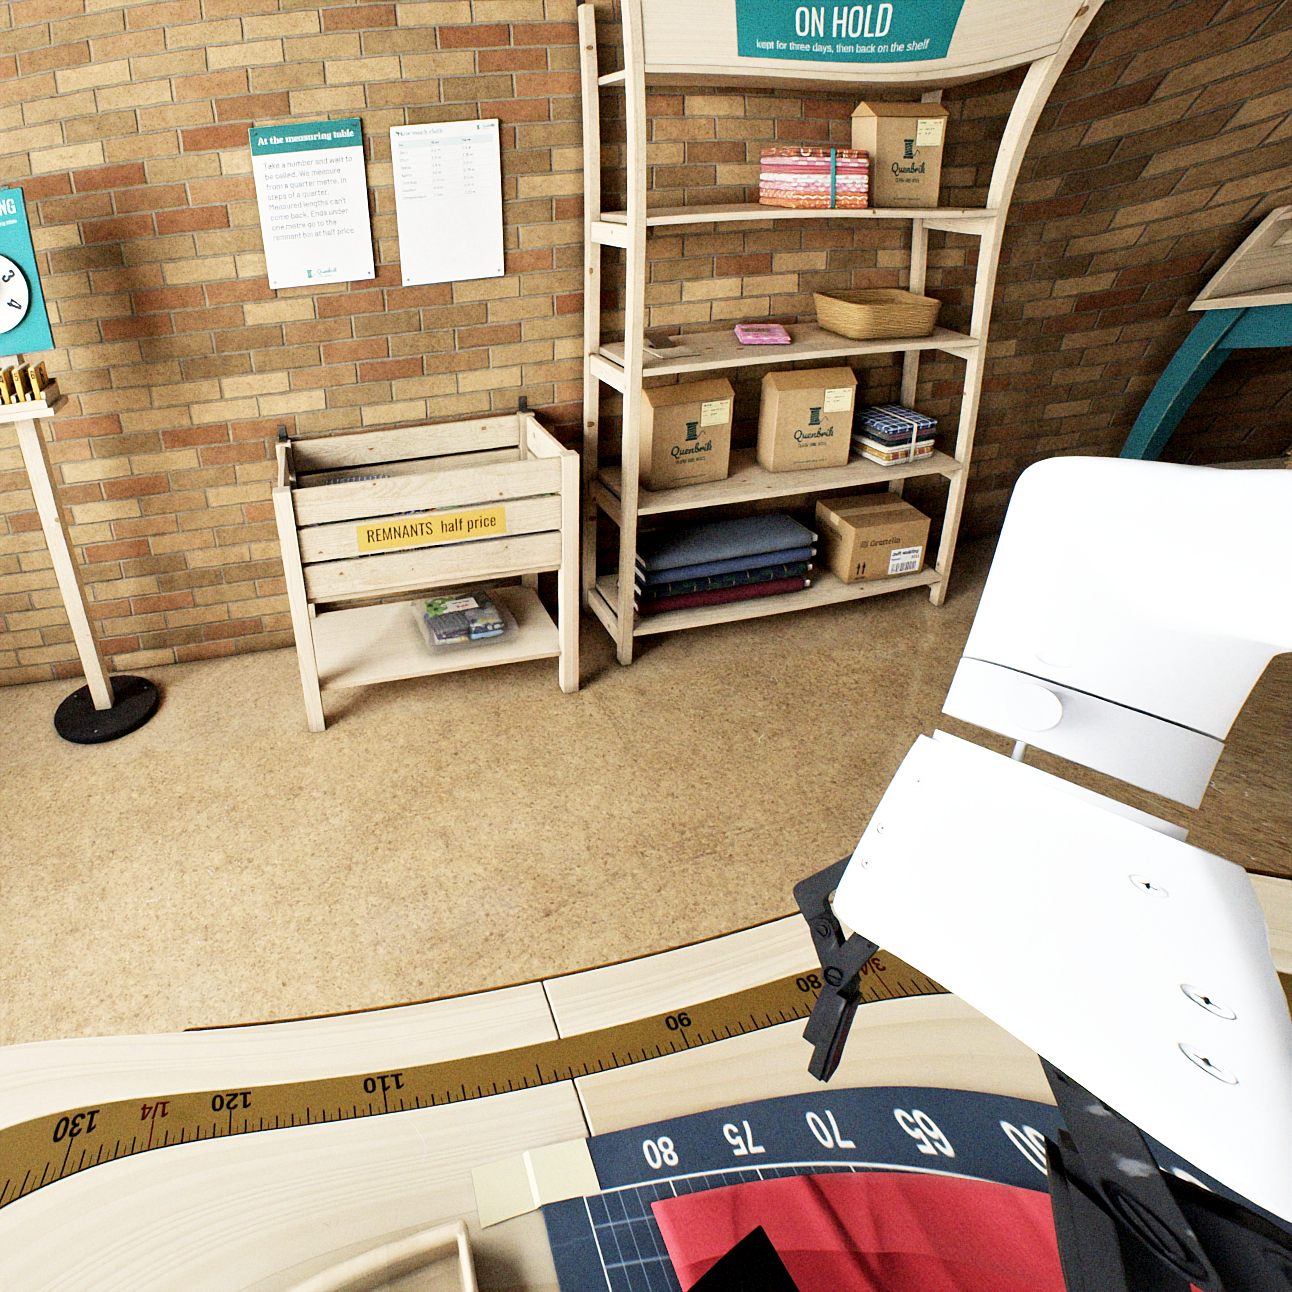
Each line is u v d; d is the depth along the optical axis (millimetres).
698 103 2151
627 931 1540
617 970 524
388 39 1998
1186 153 2395
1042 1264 393
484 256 2233
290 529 1979
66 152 1997
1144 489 290
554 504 2061
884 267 2406
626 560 2248
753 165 2236
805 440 2311
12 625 2484
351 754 2124
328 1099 452
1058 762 1778
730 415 2255
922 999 470
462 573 2103
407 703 2307
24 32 1860
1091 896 284
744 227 2305
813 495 2689
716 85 2084
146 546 2442
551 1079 452
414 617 2487
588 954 1501
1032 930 289
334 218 2143
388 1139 425
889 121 1972
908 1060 442
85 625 2253
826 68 1797
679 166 2214
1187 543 276
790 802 1805
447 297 2273
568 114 2125
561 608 2195
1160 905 278
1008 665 305
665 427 2230
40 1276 399
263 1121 440
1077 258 2480
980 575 2623
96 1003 1455
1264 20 2287
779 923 537
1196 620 278
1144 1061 278
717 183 2246
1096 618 289
